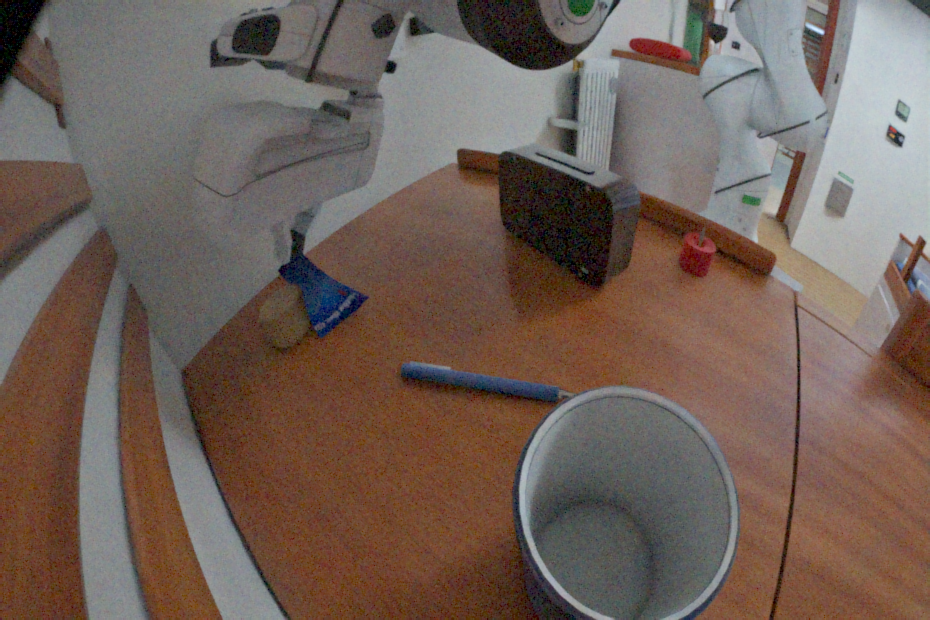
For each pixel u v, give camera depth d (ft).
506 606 0.558
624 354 0.902
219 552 0.443
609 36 2.651
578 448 0.508
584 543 0.606
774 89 1.096
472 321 0.970
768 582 0.554
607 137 3.173
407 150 1.577
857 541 0.571
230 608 0.349
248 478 0.666
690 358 0.900
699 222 1.232
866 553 0.548
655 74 2.734
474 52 1.574
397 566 0.589
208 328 0.999
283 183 0.566
